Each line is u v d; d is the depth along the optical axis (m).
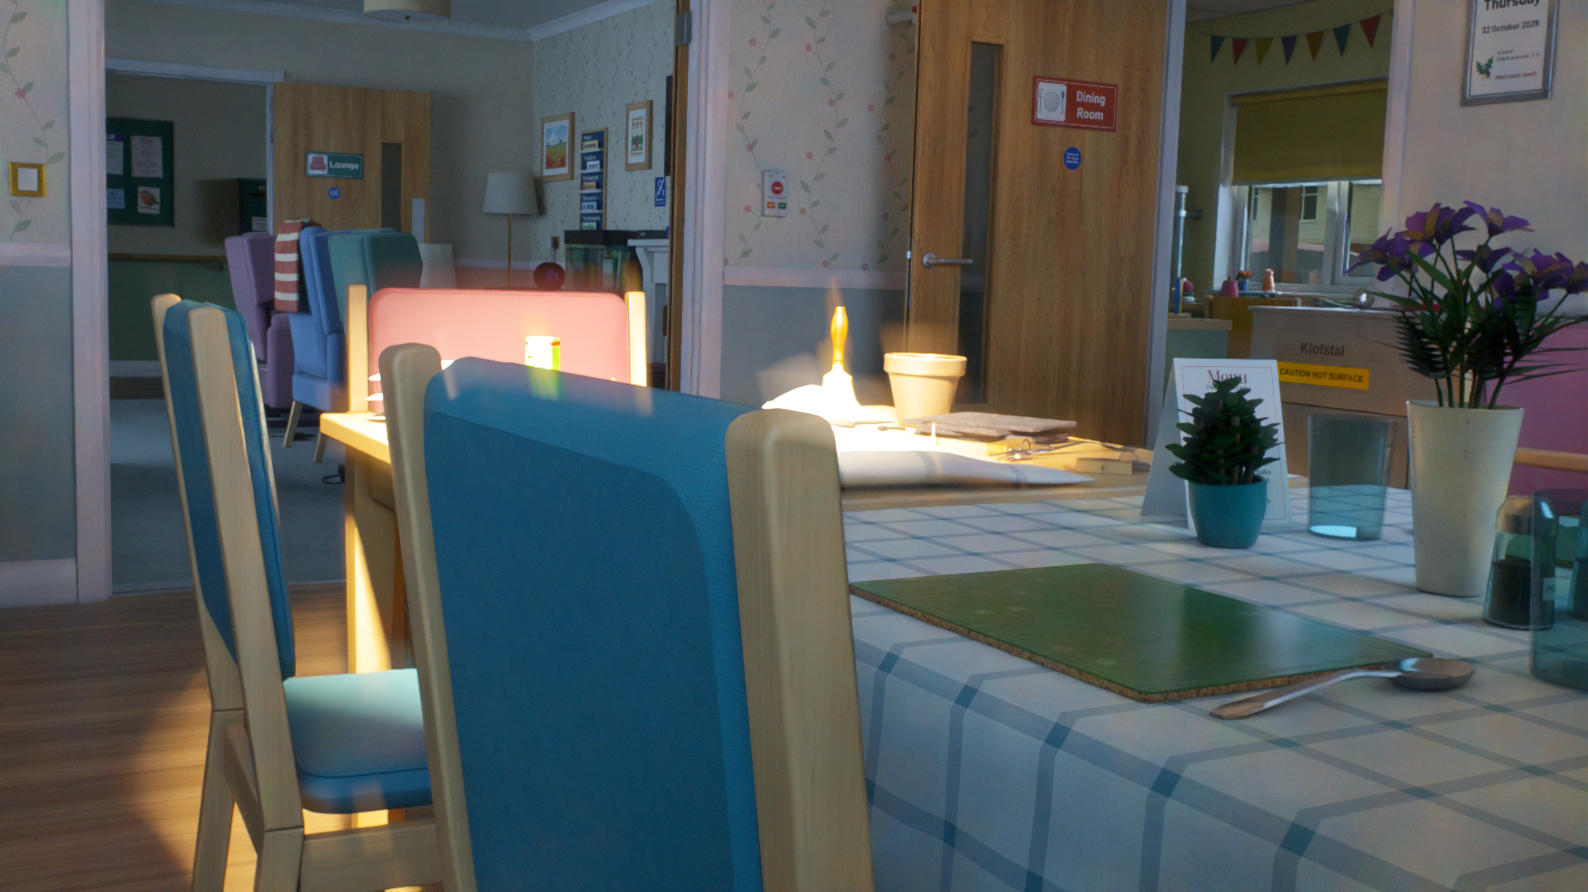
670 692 0.638
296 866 1.471
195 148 11.862
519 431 0.742
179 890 2.356
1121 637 0.896
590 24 10.035
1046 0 5.182
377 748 1.580
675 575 0.617
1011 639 0.883
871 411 2.238
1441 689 0.828
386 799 1.540
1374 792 0.655
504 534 0.781
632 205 9.520
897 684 0.866
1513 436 1.061
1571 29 4.125
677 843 0.657
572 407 0.699
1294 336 3.990
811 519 0.544
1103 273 5.425
